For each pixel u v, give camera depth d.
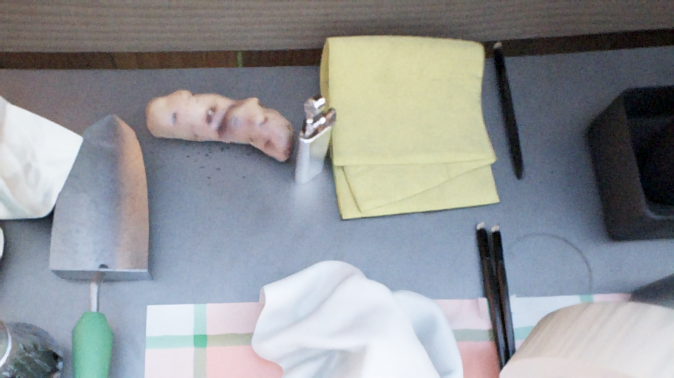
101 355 0.302
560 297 0.345
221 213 0.360
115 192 0.351
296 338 0.279
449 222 0.361
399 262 0.352
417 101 0.363
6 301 0.342
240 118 0.337
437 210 0.363
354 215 0.354
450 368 0.282
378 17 0.371
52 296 0.344
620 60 0.395
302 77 0.390
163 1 0.352
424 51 0.353
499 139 0.378
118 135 0.354
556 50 0.464
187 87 0.387
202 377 0.329
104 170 0.352
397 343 0.246
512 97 0.387
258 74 0.391
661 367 0.212
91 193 0.347
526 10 0.374
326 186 0.367
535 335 0.274
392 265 0.352
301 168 0.347
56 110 0.381
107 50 0.391
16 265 0.349
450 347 0.289
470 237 0.358
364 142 0.361
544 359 0.250
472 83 0.364
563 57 0.396
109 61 0.452
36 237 0.354
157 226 0.357
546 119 0.382
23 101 0.382
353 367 0.268
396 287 0.348
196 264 0.350
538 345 0.261
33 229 0.356
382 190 0.355
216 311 0.341
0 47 0.387
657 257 0.355
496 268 0.345
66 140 0.328
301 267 0.351
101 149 0.352
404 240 0.357
